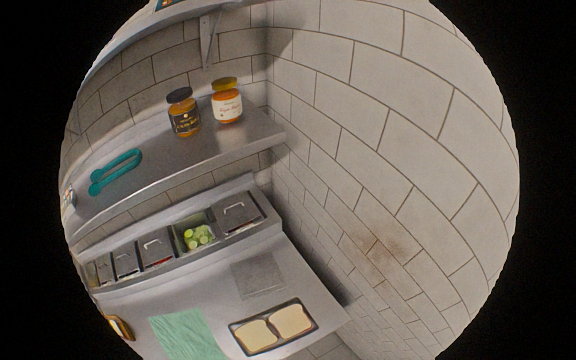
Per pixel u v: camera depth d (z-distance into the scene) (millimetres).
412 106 264
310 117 523
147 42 315
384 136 345
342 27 291
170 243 668
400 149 324
